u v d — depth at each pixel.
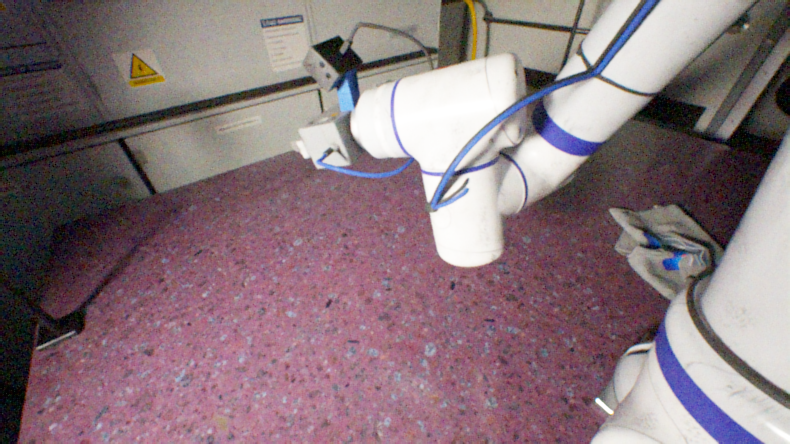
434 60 1.586
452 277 0.686
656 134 1.179
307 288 0.674
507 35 2.048
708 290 0.217
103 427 0.482
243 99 1.123
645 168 1.000
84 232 0.838
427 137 0.365
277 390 0.516
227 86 1.072
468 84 0.325
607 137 0.375
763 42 1.223
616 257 0.717
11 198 0.875
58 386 0.531
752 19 1.250
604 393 0.487
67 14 0.779
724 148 1.084
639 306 0.617
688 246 0.702
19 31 0.746
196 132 1.080
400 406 0.493
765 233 0.168
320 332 0.594
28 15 0.743
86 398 0.515
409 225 0.822
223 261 0.742
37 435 0.476
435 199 0.377
